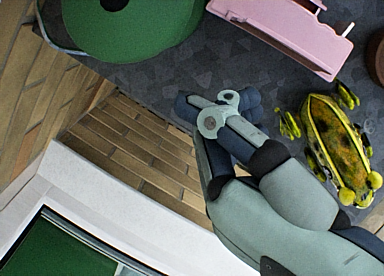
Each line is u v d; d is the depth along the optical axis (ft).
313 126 0.971
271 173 0.426
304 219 0.400
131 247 2.357
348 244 0.380
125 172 2.726
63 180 2.327
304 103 1.027
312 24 0.804
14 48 0.971
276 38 0.626
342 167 0.919
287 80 1.088
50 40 0.559
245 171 4.500
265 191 0.429
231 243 0.489
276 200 0.416
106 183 2.375
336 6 0.984
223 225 0.458
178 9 0.566
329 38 0.818
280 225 0.409
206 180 0.482
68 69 1.764
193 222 2.759
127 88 1.091
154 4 0.543
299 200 0.405
